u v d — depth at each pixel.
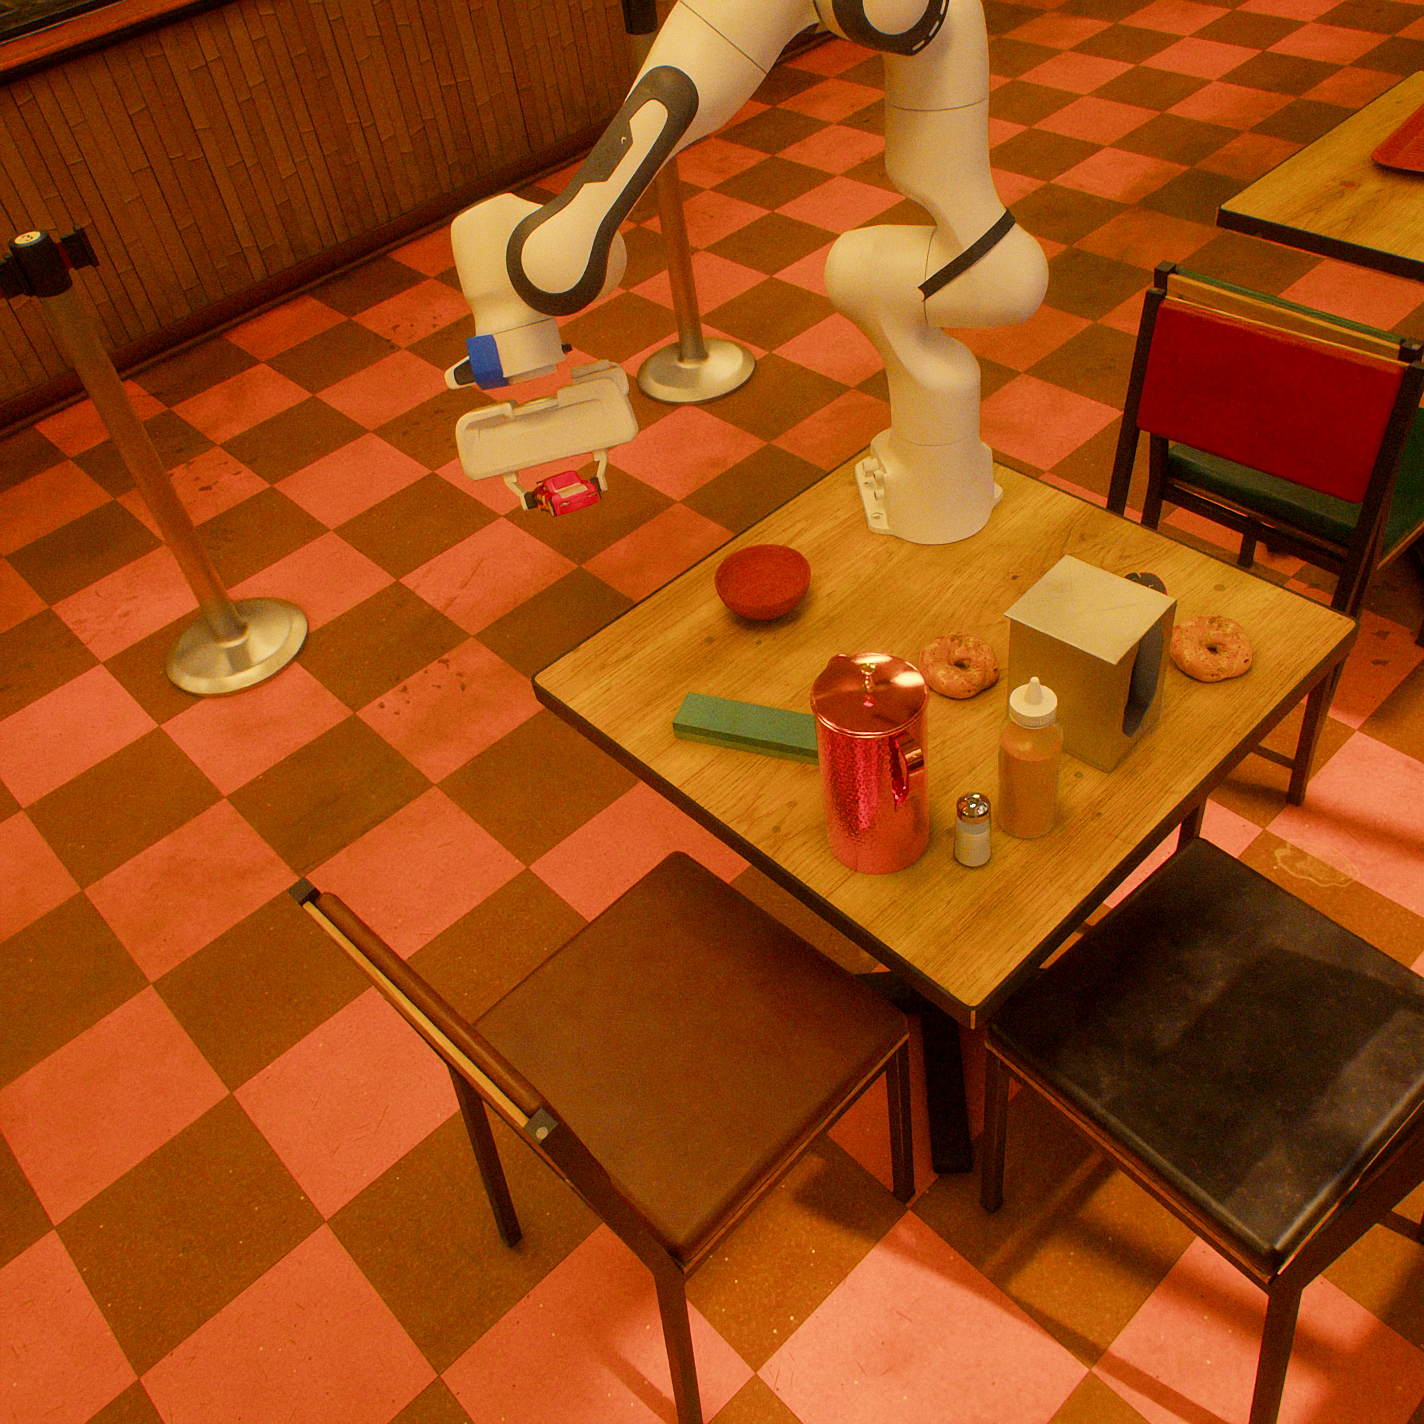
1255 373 1.830
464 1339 1.797
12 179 3.464
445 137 4.257
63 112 3.475
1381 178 2.244
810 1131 1.473
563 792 2.495
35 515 3.418
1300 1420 1.606
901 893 1.314
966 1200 1.848
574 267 1.276
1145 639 1.378
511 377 1.418
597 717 1.546
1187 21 4.853
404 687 2.761
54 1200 2.021
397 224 4.273
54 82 3.427
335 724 2.709
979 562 1.659
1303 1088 1.415
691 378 3.432
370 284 4.138
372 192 4.173
